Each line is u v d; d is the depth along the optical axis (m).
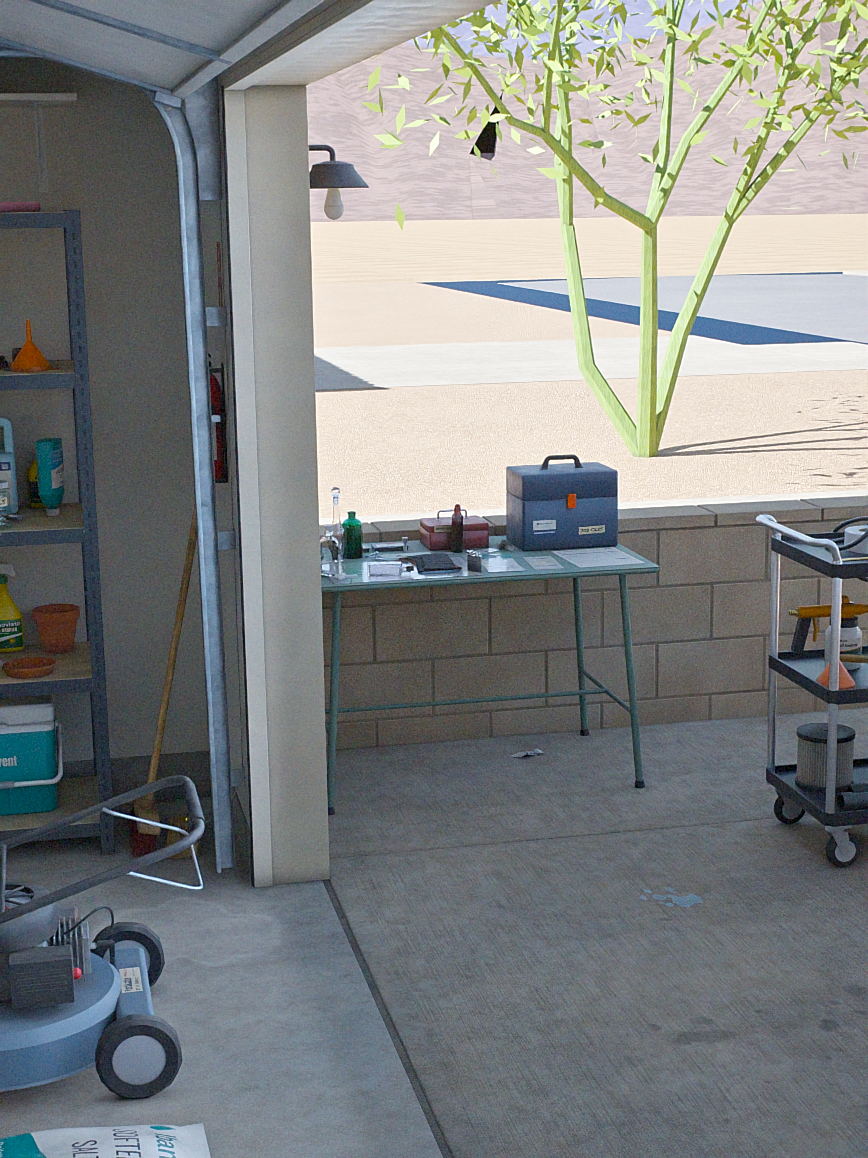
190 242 4.732
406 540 5.920
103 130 5.308
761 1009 4.200
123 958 4.172
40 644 5.557
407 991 4.326
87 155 5.312
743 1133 3.646
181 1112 3.766
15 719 5.255
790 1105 3.755
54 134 5.281
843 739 5.213
